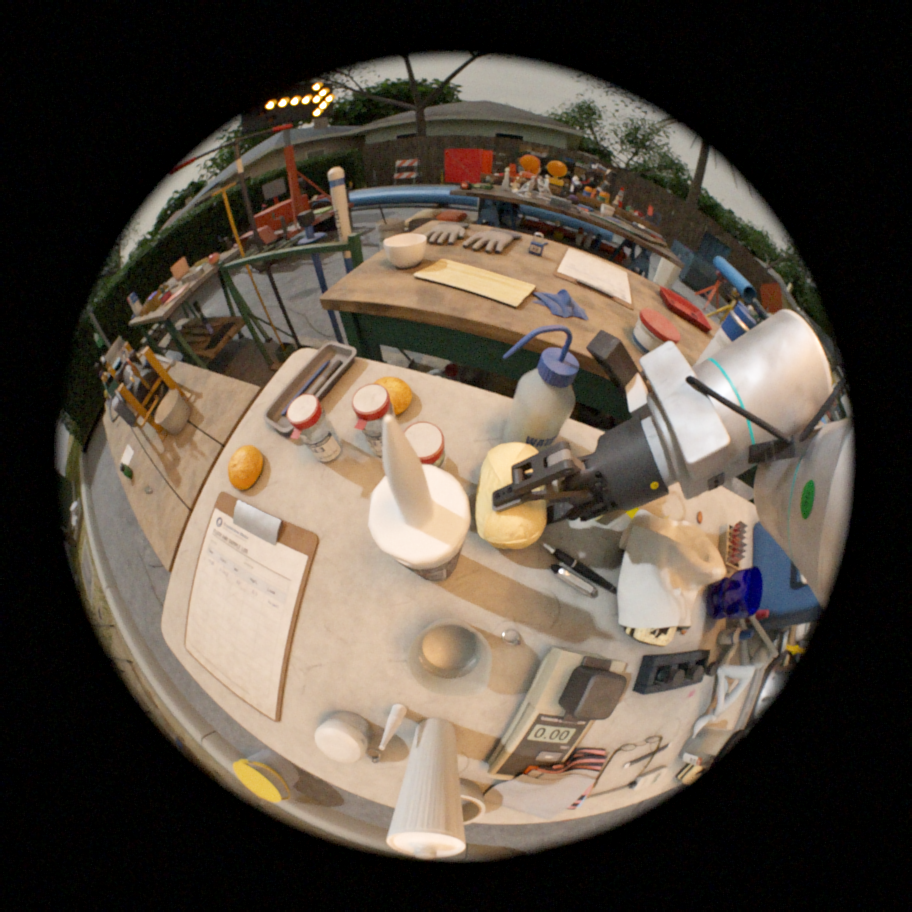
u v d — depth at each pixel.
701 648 0.239
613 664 0.219
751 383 0.100
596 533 0.345
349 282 0.528
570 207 1.222
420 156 4.040
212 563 0.292
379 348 1.091
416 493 0.091
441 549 0.118
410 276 0.532
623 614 0.272
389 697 0.241
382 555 0.328
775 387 0.083
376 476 0.377
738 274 1.542
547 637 0.283
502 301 0.474
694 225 2.909
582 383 0.529
